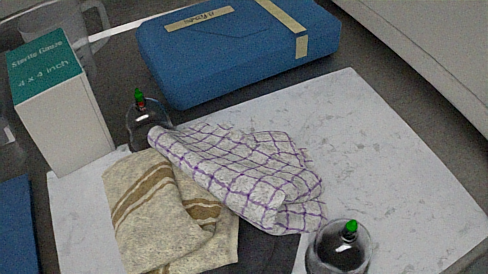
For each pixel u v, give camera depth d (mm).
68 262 364
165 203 341
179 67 465
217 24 526
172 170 387
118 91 545
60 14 587
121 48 621
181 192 366
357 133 467
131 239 323
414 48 499
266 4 557
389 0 509
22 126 508
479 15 367
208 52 483
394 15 512
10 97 509
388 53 580
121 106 523
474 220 371
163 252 301
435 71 475
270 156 405
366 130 469
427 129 468
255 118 492
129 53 609
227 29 516
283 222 348
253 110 501
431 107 495
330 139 462
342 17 655
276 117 491
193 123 467
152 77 562
